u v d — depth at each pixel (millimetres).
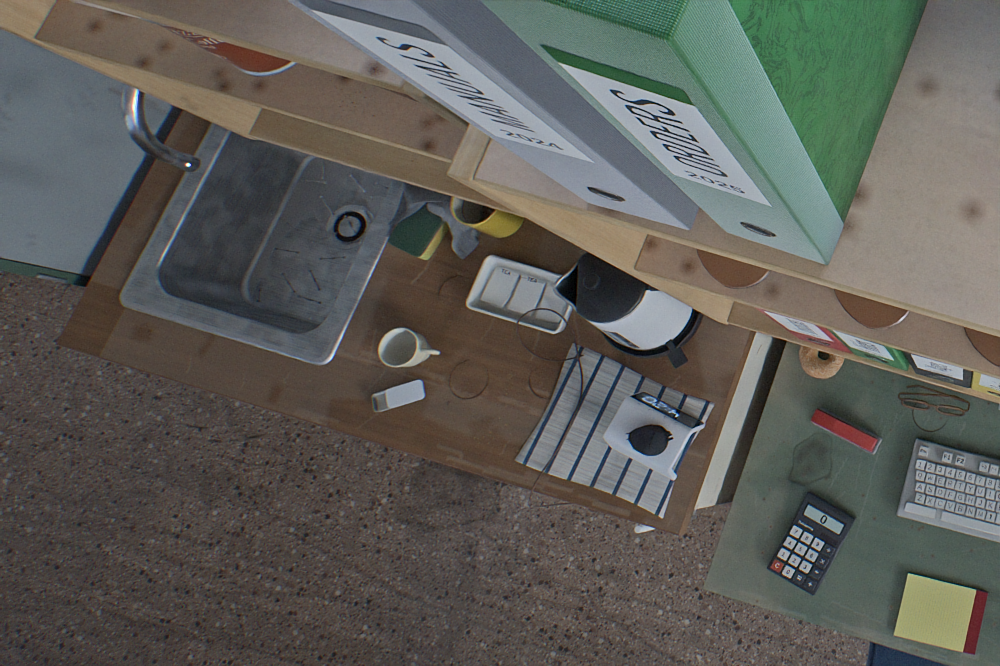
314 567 2288
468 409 1523
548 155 473
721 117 328
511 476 1499
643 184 498
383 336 1490
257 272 1739
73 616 2245
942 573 1632
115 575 2270
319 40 635
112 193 1585
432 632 2259
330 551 2298
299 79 901
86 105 1502
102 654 2226
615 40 282
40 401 2367
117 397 2375
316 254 1751
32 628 2235
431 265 1581
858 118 537
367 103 897
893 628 1607
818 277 584
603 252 811
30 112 1424
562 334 1559
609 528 2331
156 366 1526
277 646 2241
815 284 886
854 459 1676
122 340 1535
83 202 1541
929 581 1621
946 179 603
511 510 2335
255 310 1673
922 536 1646
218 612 2256
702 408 1534
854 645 2279
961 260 590
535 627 2269
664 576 2306
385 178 1791
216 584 2272
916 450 1669
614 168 461
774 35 353
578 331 1561
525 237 1598
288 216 1767
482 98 389
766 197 439
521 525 2326
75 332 1536
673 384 1543
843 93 485
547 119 396
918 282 585
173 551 2288
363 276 1569
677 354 1516
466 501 2337
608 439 1454
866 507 1656
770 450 1676
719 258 881
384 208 1601
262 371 1529
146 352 1531
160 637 2239
